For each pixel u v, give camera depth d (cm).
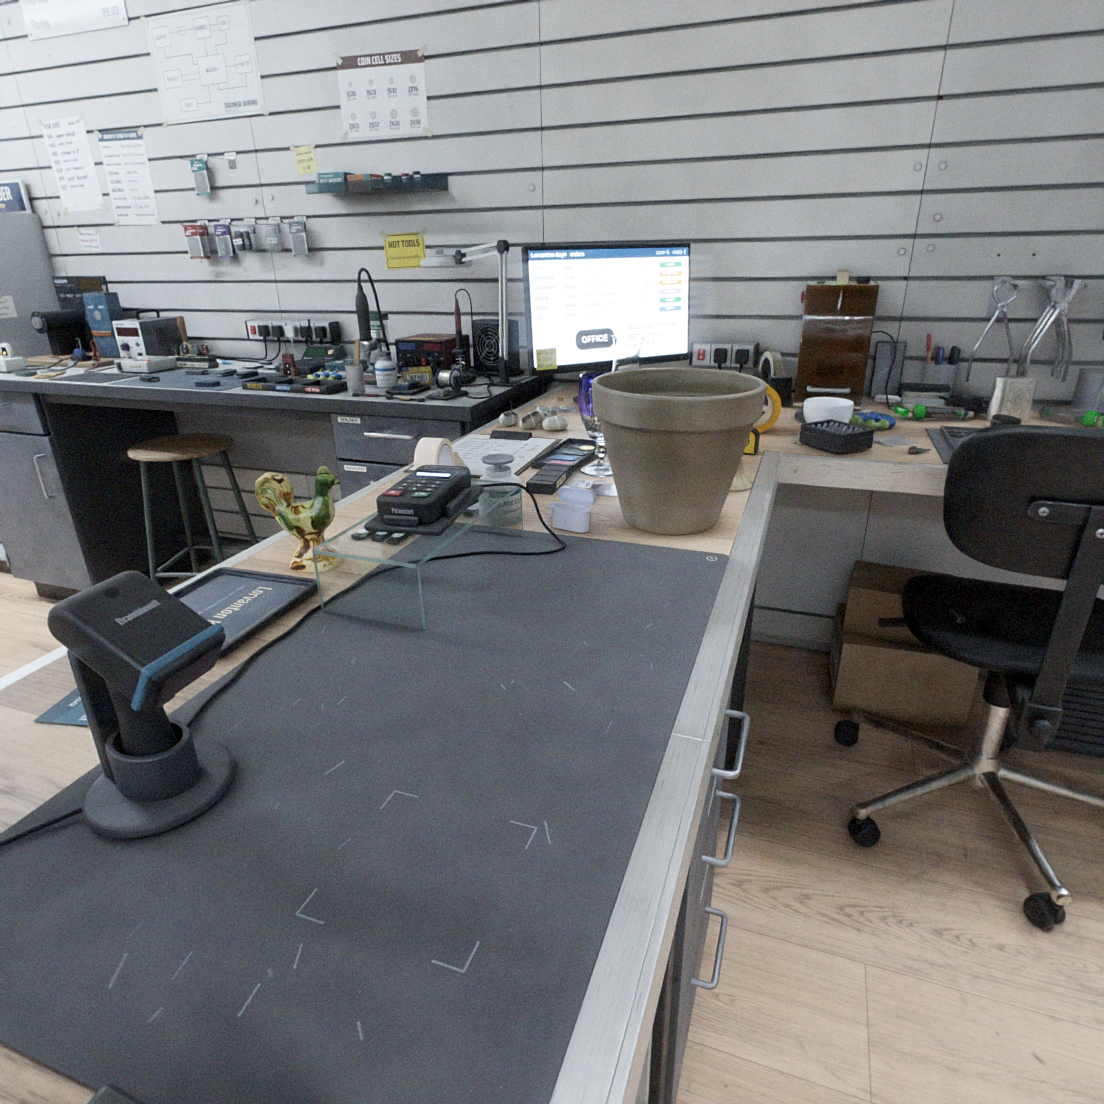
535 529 108.8
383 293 237.1
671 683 69.4
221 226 245.8
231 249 247.6
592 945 43.5
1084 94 159.8
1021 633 139.7
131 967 42.7
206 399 202.8
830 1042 117.7
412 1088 36.3
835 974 128.6
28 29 245.6
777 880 147.8
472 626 80.6
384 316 219.6
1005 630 140.8
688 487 100.2
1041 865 137.0
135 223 260.7
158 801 53.7
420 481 89.6
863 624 194.5
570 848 50.5
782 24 173.8
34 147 263.7
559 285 177.2
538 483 123.7
